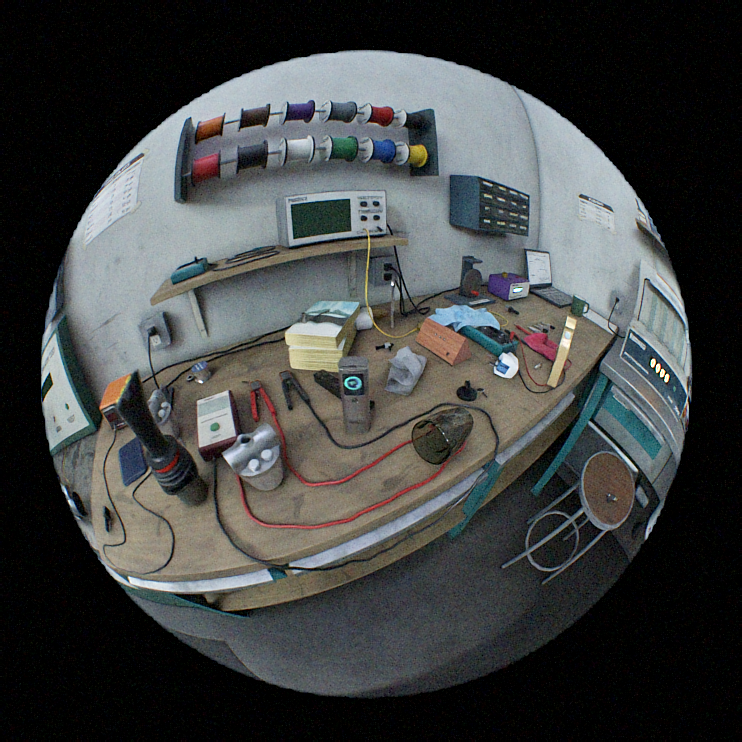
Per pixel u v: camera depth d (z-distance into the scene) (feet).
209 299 2.438
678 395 1.166
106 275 1.526
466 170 2.883
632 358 2.168
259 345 2.703
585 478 1.974
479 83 1.577
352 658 1.884
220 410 1.741
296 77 1.137
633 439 3.182
